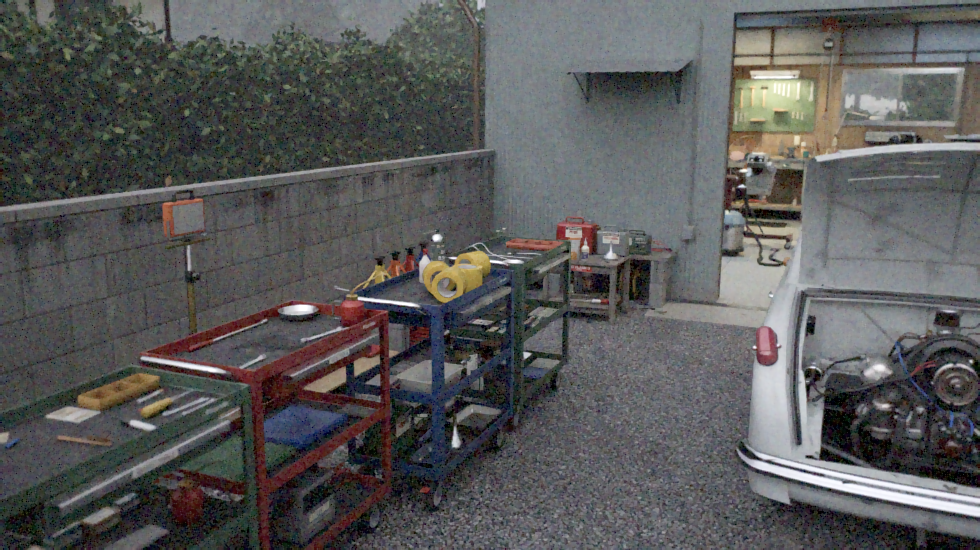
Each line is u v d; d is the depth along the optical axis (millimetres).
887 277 3260
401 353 3745
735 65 12029
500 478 3630
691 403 4558
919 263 3201
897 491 2675
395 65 8454
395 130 8489
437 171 6415
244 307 4459
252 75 6361
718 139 6630
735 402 4573
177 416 2120
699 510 3366
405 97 8654
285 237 4736
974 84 10902
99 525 2237
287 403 3209
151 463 1885
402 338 5262
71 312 3456
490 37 7239
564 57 7009
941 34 11022
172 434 1994
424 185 6239
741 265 8431
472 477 3641
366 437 3405
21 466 1829
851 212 3182
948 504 2615
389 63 8467
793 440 2881
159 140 5778
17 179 4713
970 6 5895
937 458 2799
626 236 6299
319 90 6968
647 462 3805
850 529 3222
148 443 1926
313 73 7069
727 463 3804
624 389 4768
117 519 2294
